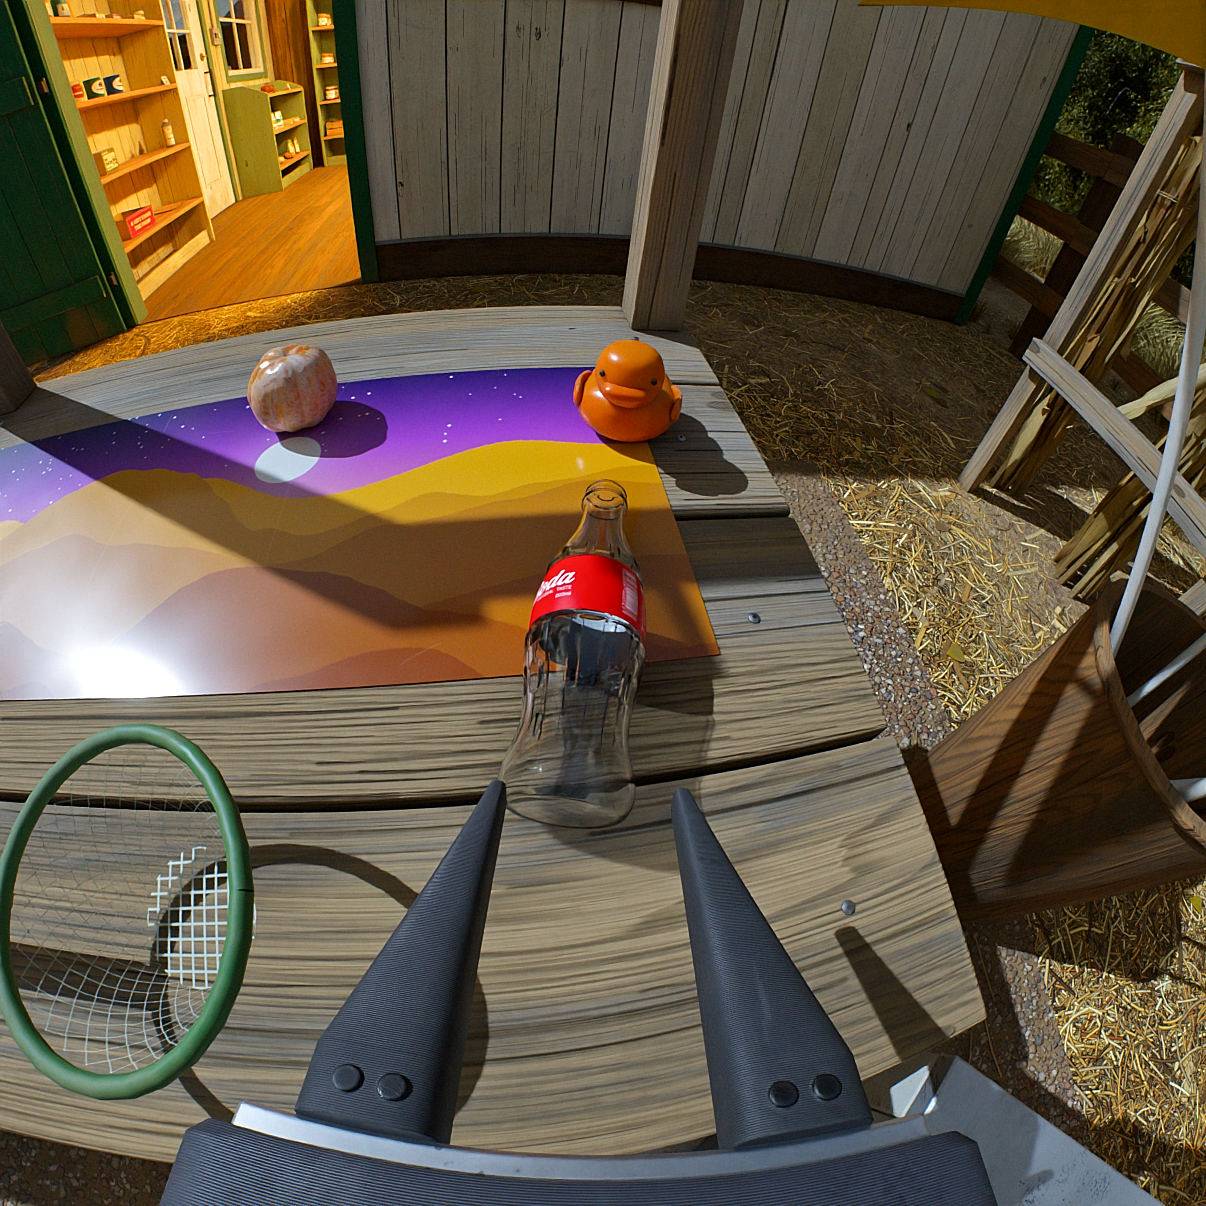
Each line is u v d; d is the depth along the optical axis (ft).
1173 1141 1.373
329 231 7.916
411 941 0.269
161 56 4.982
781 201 6.201
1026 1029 1.929
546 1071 0.509
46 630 0.762
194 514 0.976
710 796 0.752
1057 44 3.947
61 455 1.068
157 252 7.239
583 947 0.611
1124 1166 1.356
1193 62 0.480
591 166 5.607
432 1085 0.190
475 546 0.988
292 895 0.599
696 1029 0.553
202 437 1.131
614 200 6.027
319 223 8.291
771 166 5.772
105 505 0.971
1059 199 15.736
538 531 1.023
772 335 6.202
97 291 4.841
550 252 6.495
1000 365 7.198
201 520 0.968
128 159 5.728
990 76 4.491
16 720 0.649
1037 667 1.722
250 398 1.052
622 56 4.490
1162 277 2.671
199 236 7.529
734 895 0.321
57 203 3.816
